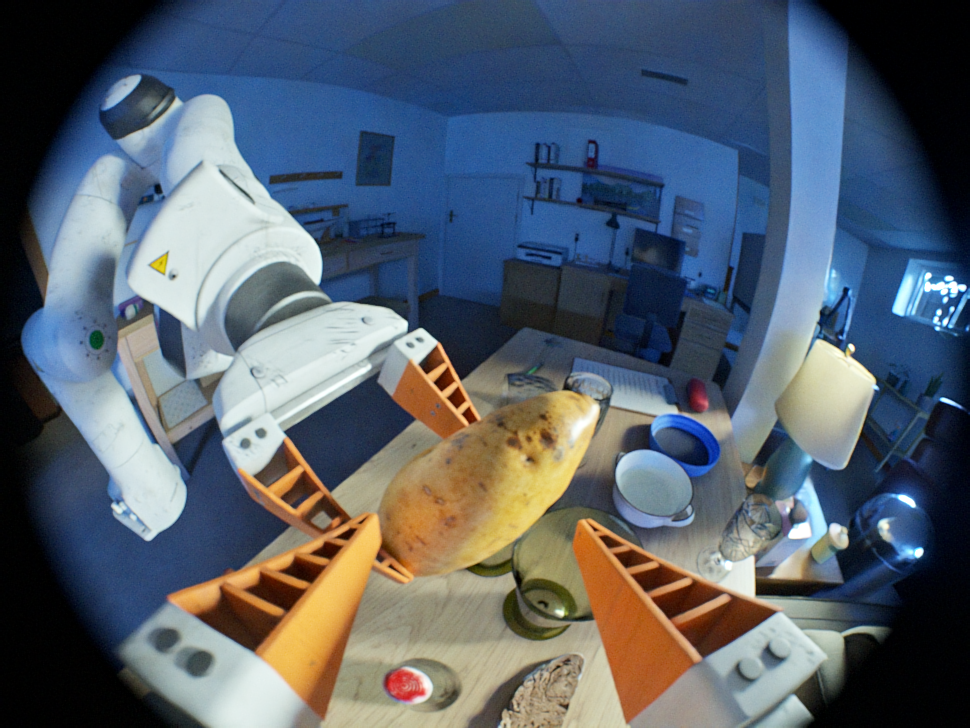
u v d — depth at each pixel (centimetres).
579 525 8.2
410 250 230.9
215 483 102.1
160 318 11.9
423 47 111.4
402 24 80.3
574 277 238.8
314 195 188.8
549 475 9.6
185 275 8.1
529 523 9.9
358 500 41.8
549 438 9.9
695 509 41.0
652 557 5.5
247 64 69.5
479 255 343.6
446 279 376.4
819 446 32.6
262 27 45.6
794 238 42.8
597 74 131.0
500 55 125.1
